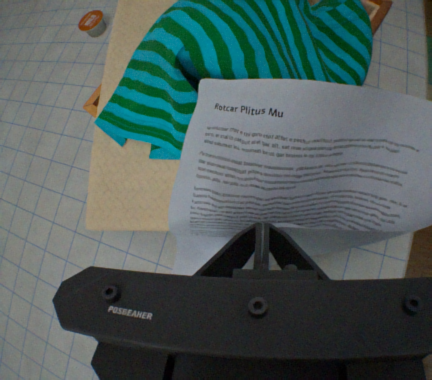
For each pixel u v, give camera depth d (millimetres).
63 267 363
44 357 345
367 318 57
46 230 379
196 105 197
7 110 442
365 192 196
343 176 189
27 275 372
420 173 173
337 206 205
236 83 179
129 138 242
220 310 65
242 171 176
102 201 245
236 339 59
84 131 397
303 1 249
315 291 65
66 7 470
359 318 58
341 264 304
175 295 70
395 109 165
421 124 166
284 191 182
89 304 70
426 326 52
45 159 402
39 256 374
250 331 60
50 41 456
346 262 303
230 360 70
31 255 377
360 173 190
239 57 183
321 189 190
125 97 242
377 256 297
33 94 435
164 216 232
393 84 329
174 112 207
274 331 59
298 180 177
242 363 68
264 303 62
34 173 402
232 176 180
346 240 163
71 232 371
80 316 67
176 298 69
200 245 277
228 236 241
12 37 488
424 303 56
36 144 411
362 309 59
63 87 423
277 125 161
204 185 191
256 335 59
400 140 175
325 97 150
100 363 86
